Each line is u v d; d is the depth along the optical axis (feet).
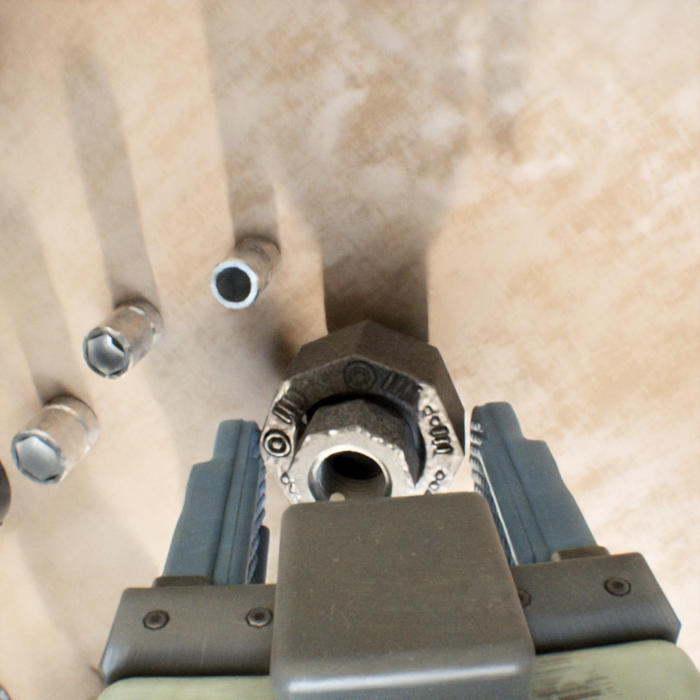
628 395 0.739
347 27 0.637
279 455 0.646
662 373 0.722
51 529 0.957
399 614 0.273
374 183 0.694
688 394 0.726
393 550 0.310
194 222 0.740
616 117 0.629
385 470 0.585
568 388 0.747
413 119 0.663
